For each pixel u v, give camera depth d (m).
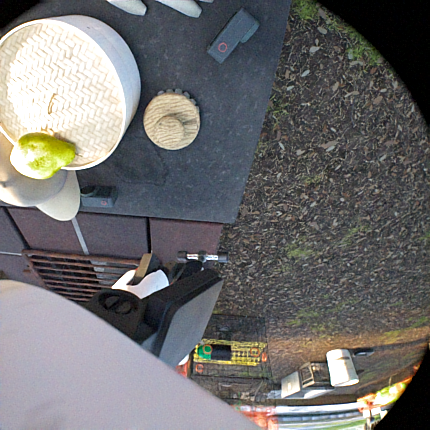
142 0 0.282
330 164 0.964
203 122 0.409
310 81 0.744
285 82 0.758
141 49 0.331
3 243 0.724
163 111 0.361
